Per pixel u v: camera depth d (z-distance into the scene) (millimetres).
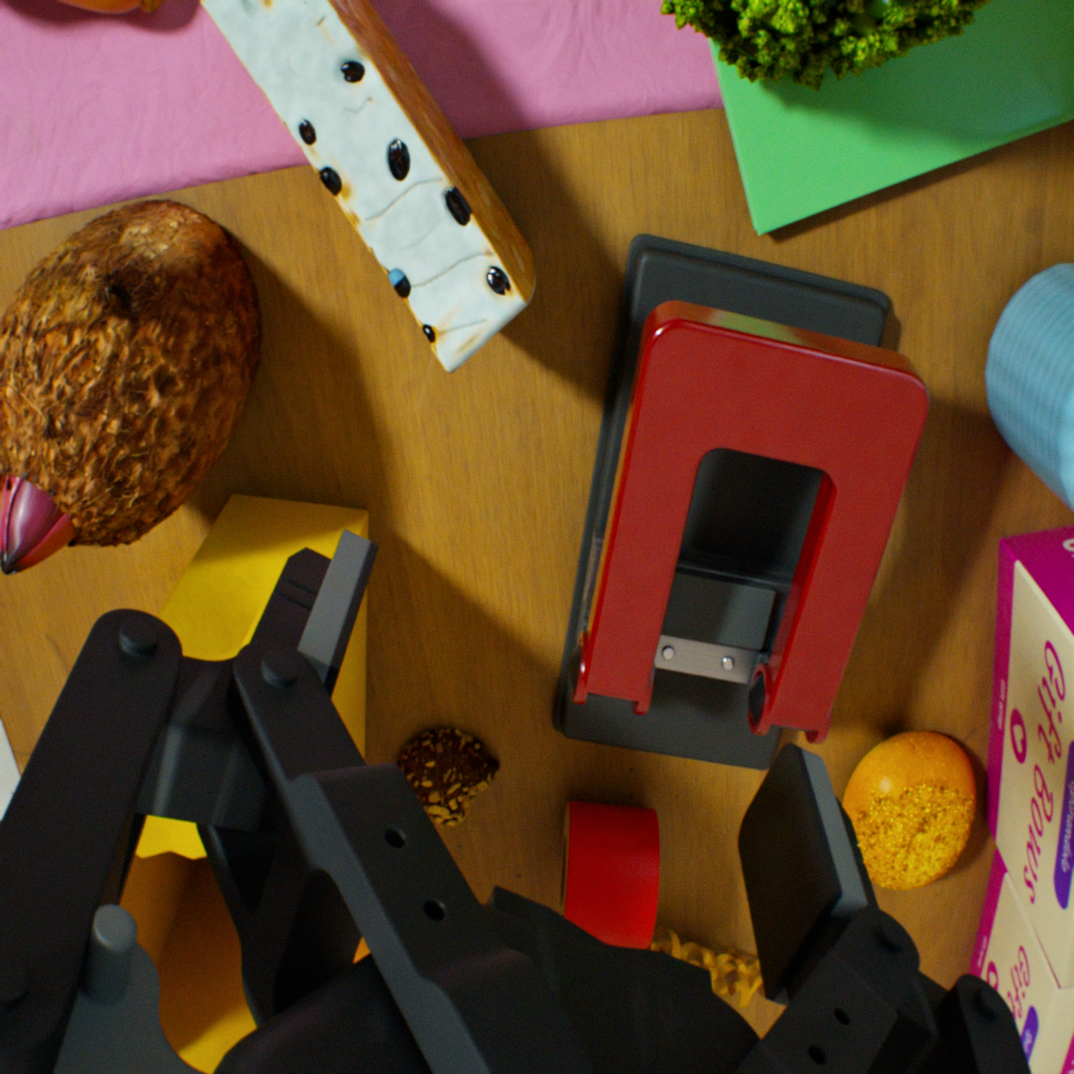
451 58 379
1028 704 428
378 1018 97
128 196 398
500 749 494
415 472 442
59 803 96
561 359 423
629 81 381
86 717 107
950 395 425
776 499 429
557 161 393
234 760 126
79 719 106
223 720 125
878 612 464
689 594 422
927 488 441
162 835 276
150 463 344
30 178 394
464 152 380
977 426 430
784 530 434
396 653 475
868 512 365
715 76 380
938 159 379
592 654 399
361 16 338
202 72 380
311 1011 94
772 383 344
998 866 510
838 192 385
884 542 371
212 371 364
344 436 436
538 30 375
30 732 498
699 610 424
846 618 387
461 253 337
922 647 471
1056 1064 455
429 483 444
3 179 394
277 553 411
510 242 369
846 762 495
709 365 342
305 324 418
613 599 386
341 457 440
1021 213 395
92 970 88
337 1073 90
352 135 323
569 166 394
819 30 329
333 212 401
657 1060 109
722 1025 118
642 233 403
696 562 427
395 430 435
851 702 482
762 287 396
